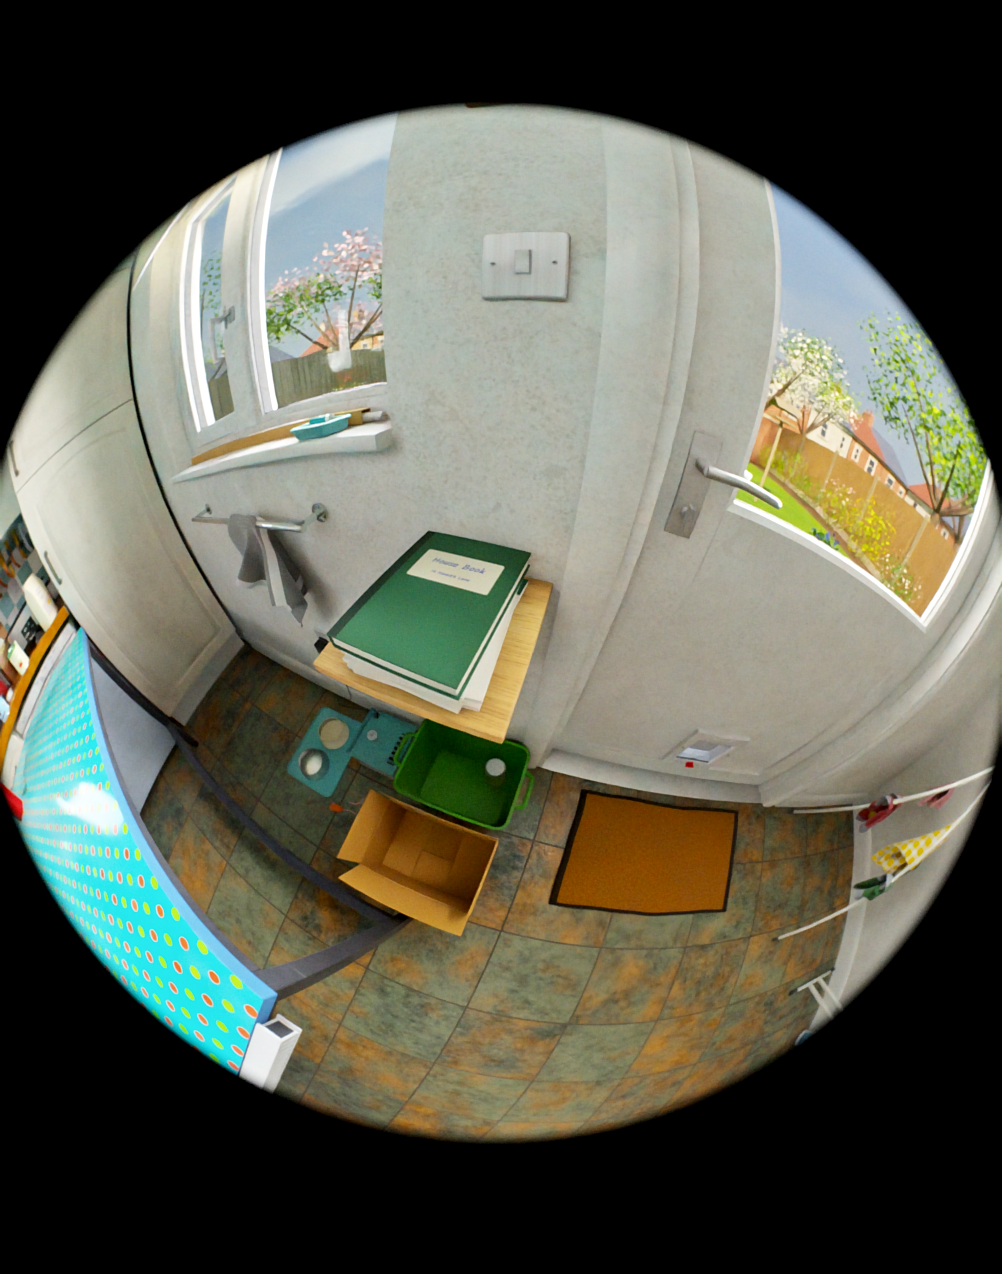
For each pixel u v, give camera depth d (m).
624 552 0.355
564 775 0.968
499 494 0.357
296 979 0.112
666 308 0.136
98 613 0.419
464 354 0.240
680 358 0.176
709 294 0.135
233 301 0.194
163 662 0.771
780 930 0.343
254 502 0.508
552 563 0.405
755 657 0.478
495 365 0.243
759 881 0.552
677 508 0.353
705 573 0.406
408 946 0.534
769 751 0.675
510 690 0.307
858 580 0.258
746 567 0.366
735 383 0.206
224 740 0.934
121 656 0.545
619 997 0.367
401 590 0.330
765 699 0.541
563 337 0.202
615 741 0.885
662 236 0.073
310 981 0.129
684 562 0.409
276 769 0.900
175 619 0.820
